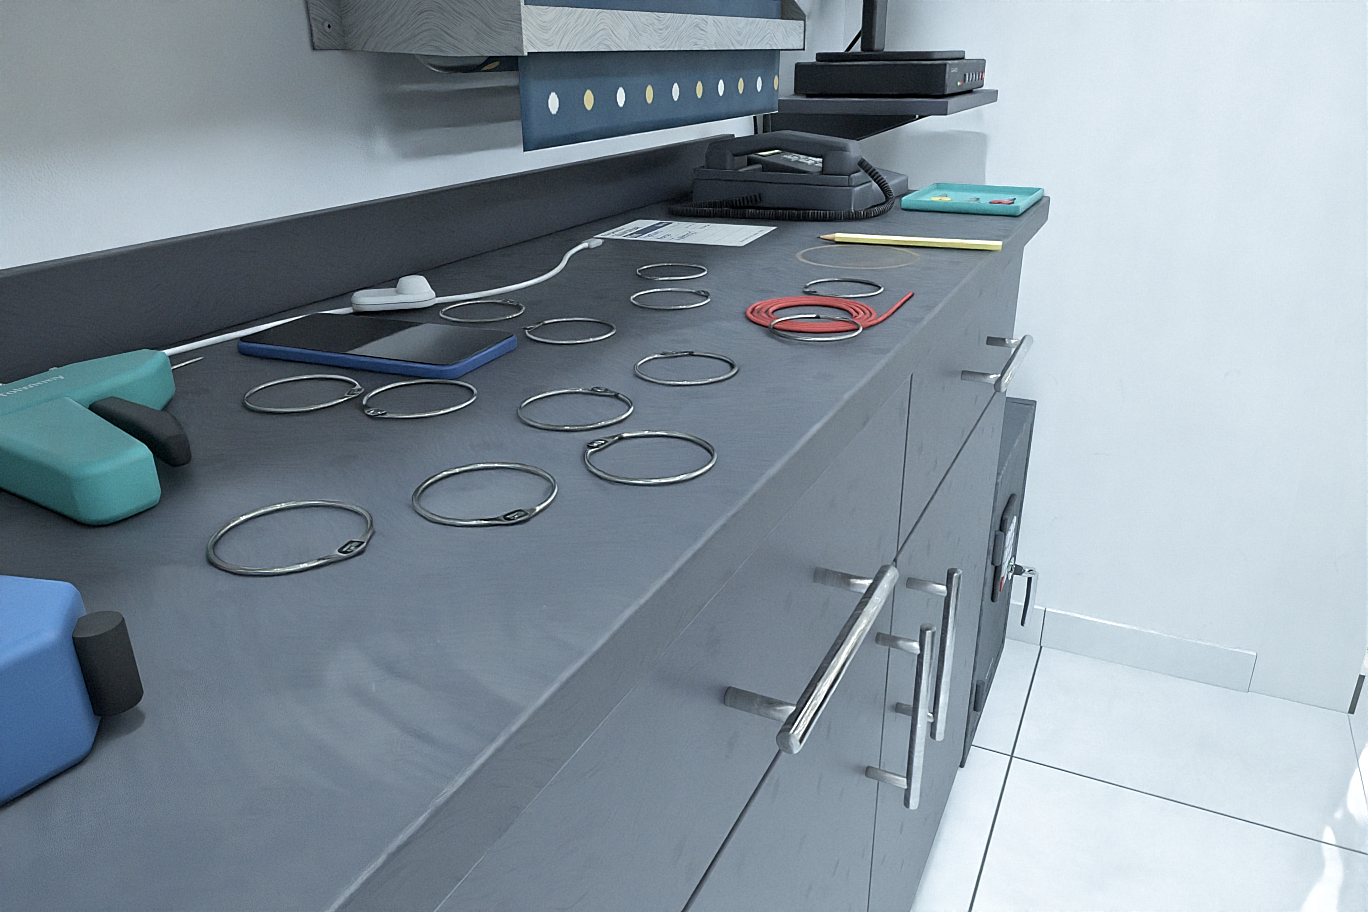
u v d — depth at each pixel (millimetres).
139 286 570
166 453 398
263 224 642
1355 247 1444
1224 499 1645
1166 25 1453
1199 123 1477
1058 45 1524
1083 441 1716
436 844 230
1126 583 1769
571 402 489
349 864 212
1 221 514
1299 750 1590
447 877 237
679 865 443
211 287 613
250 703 265
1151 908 1303
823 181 1020
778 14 1054
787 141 1037
